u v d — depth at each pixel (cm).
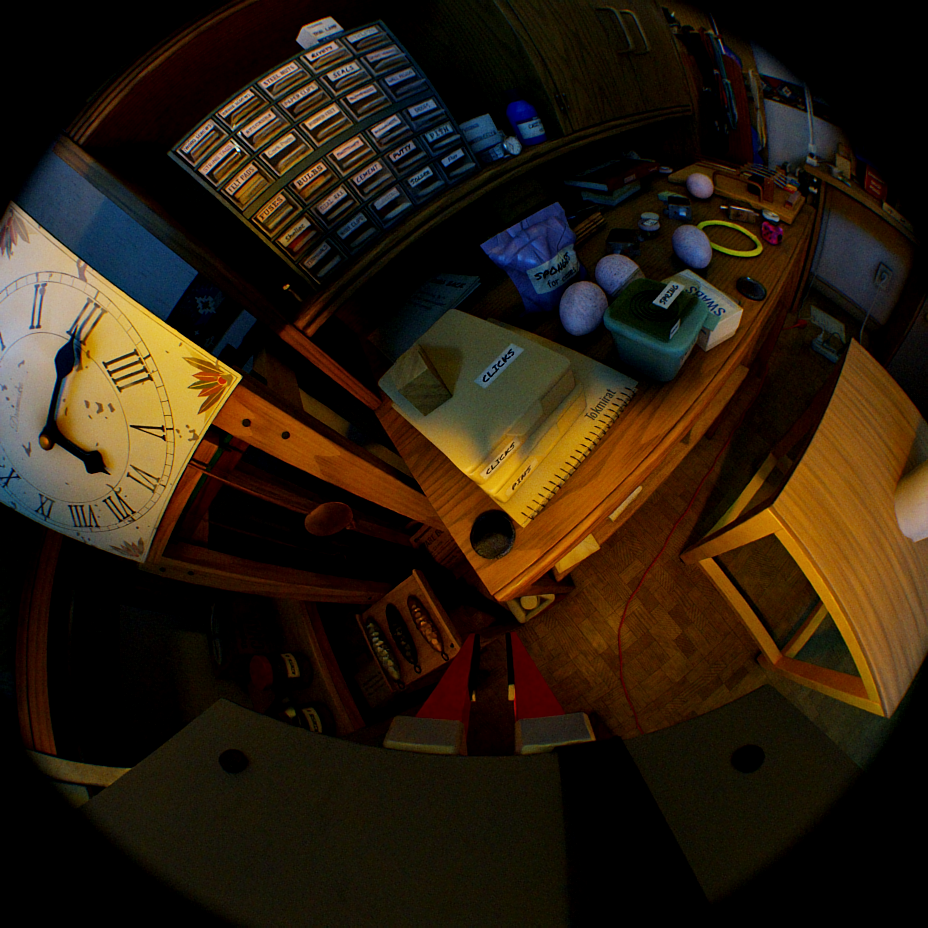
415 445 38.9
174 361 12.5
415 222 29.1
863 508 14.0
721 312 21.2
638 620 68.8
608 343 31.3
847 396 18.2
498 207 51.3
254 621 46.7
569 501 27.1
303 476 82.2
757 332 23.2
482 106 28.0
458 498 32.8
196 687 42.4
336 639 73.8
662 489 79.3
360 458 31.4
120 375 10.3
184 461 16.5
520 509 27.6
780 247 21.3
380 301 58.1
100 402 10.0
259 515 81.6
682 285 19.4
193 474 19.6
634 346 24.7
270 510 82.9
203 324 42.6
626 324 23.5
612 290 30.3
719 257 27.0
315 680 40.8
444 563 80.2
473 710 78.0
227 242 31.2
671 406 25.2
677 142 33.5
